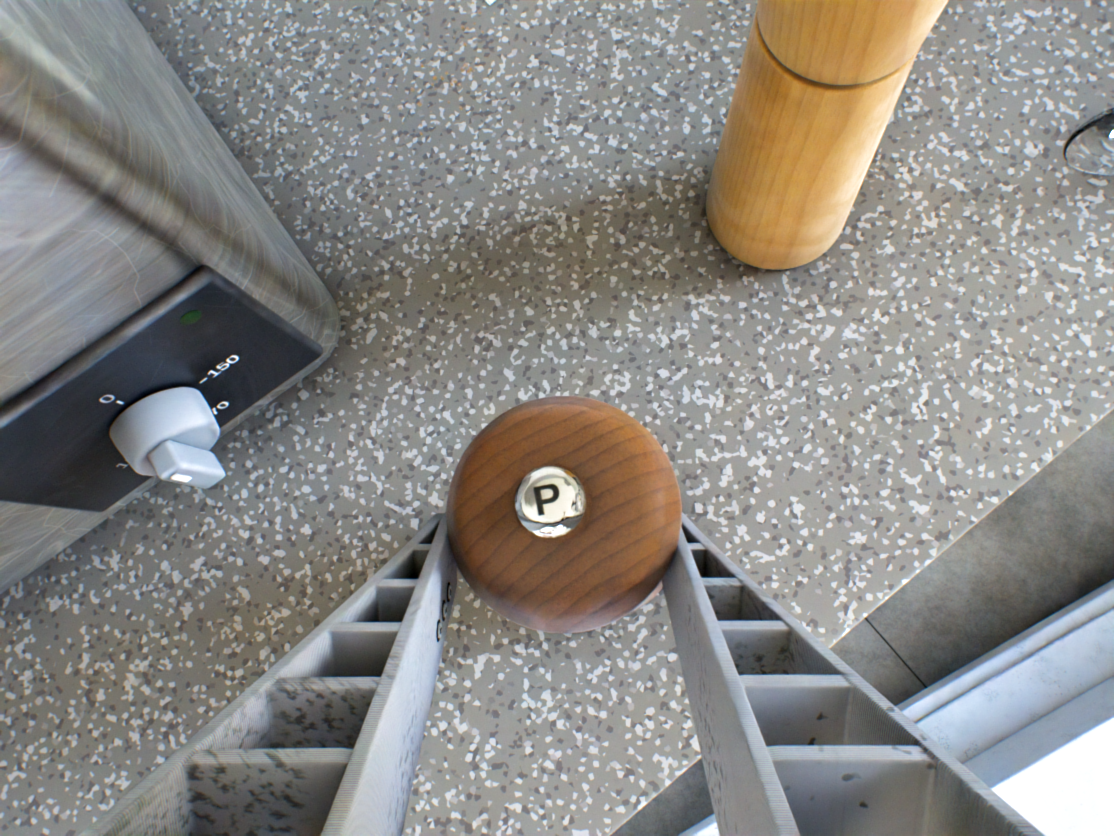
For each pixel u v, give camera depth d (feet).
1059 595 3.757
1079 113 1.097
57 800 1.051
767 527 1.032
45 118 0.556
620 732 1.001
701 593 0.470
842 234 1.096
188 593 1.087
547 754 1.004
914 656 3.765
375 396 1.115
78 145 0.588
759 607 0.464
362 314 1.141
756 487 1.042
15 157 0.553
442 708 1.027
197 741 0.341
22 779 1.061
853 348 1.065
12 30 0.529
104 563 1.106
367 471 1.096
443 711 1.026
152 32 1.263
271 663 1.059
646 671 1.012
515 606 0.513
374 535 1.078
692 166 1.136
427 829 1.001
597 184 1.144
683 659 0.507
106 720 1.065
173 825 0.326
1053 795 2.871
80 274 0.675
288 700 0.381
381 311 1.139
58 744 1.065
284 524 1.093
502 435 0.529
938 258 1.077
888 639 3.790
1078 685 3.232
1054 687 3.239
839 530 1.022
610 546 0.507
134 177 0.649
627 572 0.505
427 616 0.473
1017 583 3.784
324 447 1.108
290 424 1.119
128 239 0.676
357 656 0.435
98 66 0.687
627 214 1.131
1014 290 1.059
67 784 1.054
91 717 1.068
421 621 0.452
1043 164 1.088
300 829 0.338
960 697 3.273
